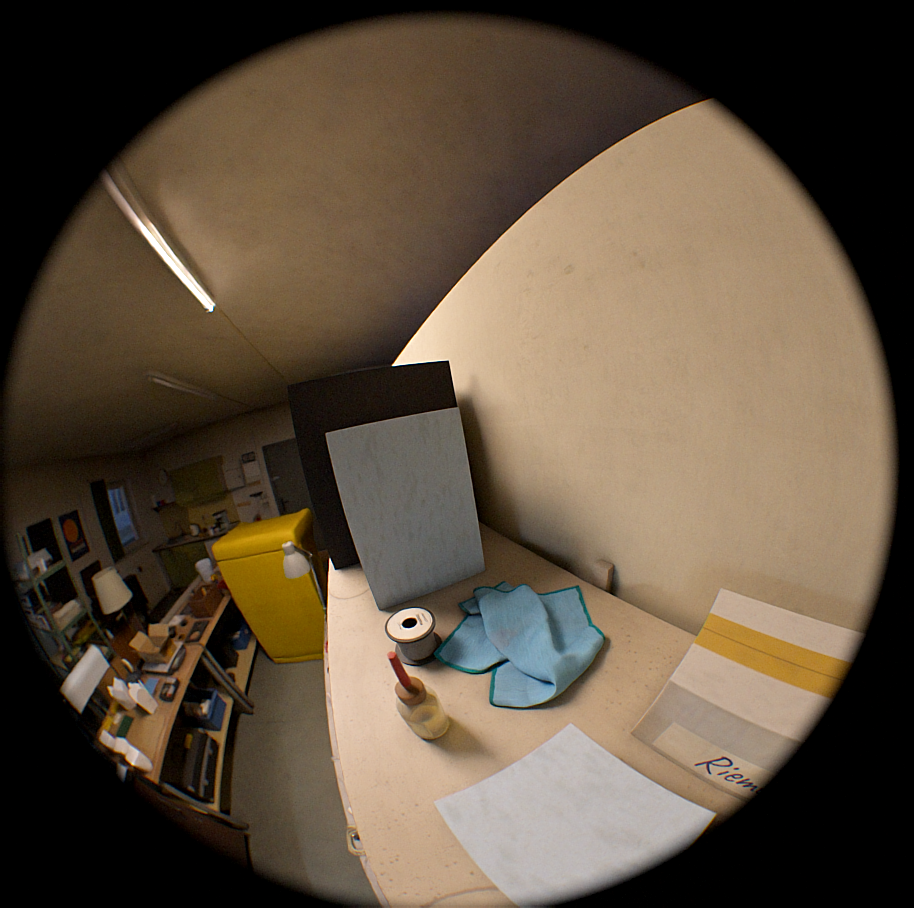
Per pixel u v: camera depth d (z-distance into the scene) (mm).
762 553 83
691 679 56
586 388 234
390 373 414
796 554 52
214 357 1288
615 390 203
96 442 1055
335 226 651
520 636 199
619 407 204
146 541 2270
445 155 401
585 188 128
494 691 151
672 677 64
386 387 414
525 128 269
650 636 153
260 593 1573
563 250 192
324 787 557
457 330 442
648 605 194
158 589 2123
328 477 390
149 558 2217
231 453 3447
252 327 1175
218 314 865
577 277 194
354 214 616
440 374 450
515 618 221
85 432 732
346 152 317
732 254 56
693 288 100
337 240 741
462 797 50
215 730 583
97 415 745
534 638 184
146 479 2600
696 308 105
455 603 285
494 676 170
